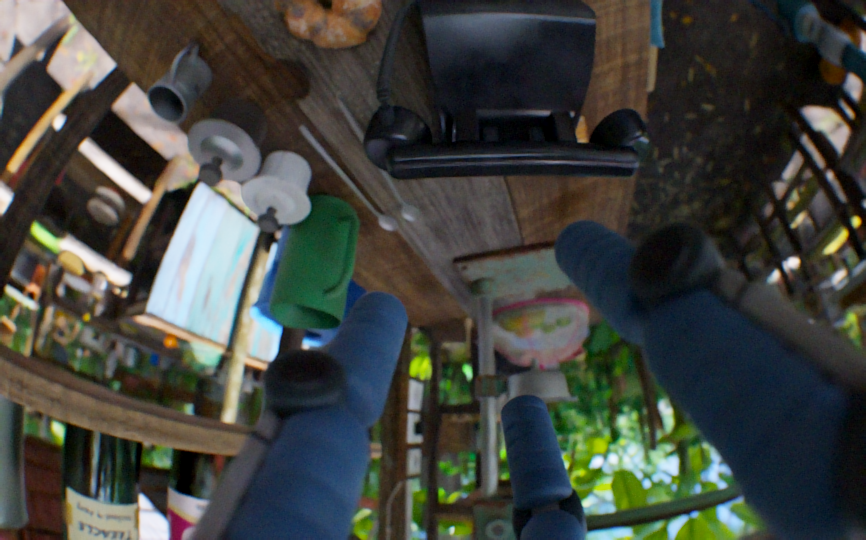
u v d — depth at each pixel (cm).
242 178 33.6
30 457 91.0
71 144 18.8
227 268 162.6
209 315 145.8
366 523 483.2
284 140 37.0
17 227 13.1
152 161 138.1
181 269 133.3
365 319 7.3
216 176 28.1
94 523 8.9
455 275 68.1
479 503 44.1
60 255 79.2
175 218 176.1
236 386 141.6
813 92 78.8
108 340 327.5
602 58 26.8
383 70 20.1
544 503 6.7
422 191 45.9
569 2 18.4
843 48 19.9
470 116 22.4
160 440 14.6
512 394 51.0
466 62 20.8
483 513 43.0
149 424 14.3
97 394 13.4
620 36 24.3
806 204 114.8
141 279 142.6
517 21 19.0
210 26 22.5
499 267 61.6
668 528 196.9
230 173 32.7
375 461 515.0
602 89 30.0
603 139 21.9
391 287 73.8
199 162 30.7
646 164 144.3
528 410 9.2
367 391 5.5
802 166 101.5
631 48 25.1
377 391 5.7
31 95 71.7
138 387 243.0
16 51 45.0
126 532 10.9
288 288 38.0
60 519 64.1
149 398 245.4
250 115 30.5
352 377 5.5
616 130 21.0
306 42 26.1
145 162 138.1
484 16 19.0
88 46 69.2
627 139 20.6
